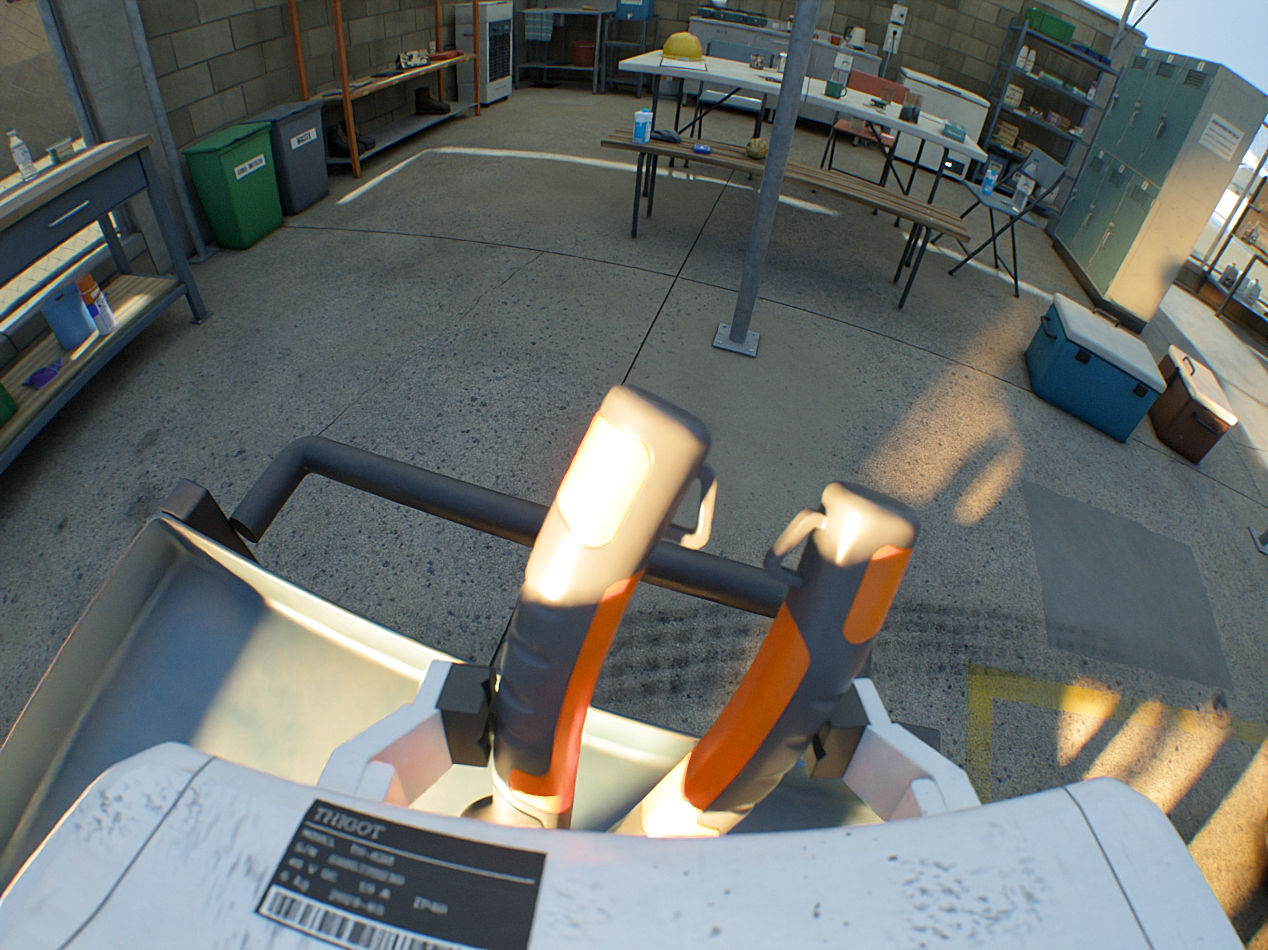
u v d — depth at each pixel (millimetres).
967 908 58
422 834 68
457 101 4131
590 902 62
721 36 3771
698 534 100
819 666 98
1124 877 55
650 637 1219
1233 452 2078
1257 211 3069
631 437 89
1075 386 1871
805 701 100
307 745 232
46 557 1089
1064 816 69
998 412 1881
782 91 1239
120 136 1525
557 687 100
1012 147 3830
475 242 2285
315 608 252
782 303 2145
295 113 2116
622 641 1207
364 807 70
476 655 1150
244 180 2044
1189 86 1688
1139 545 1526
